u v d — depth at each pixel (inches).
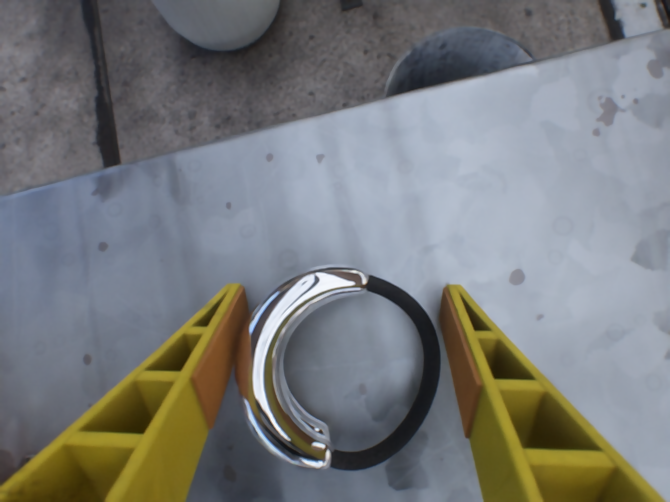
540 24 36.53
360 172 4.92
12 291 5.16
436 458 4.47
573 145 4.72
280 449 3.73
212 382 3.49
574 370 4.44
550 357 4.48
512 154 4.77
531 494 2.16
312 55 38.20
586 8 36.31
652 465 4.26
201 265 4.97
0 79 41.08
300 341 4.75
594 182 4.65
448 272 4.69
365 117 4.99
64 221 5.20
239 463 4.66
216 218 5.02
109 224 5.14
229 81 38.68
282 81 38.18
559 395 2.79
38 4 41.70
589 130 4.72
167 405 2.84
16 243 5.23
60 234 5.19
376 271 4.76
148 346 4.91
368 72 37.50
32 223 5.24
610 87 4.76
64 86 40.29
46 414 4.93
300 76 38.07
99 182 5.22
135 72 39.72
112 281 5.05
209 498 4.64
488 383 2.92
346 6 38.11
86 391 4.92
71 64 40.50
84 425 2.72
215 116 38.40
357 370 4.66
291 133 5.05
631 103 4.71
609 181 4.64
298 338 4.76
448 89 4.93
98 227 5.15
